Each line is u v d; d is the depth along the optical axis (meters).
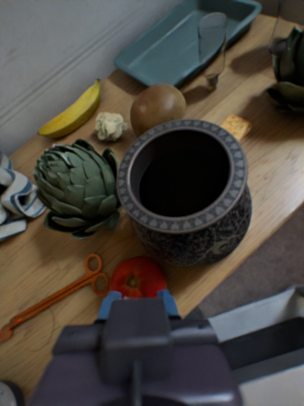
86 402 0.082
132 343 0.087
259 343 0.717
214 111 0.339
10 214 0.360
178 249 0.173
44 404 0.081
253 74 0.347
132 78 0.428
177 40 0.431
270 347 0.705
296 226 1.055
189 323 0.129
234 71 0.361
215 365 0.098
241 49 0.377
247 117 0.318
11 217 0.356
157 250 0.187
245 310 0.859
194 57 0.397
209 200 0.275
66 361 0.100
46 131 0.392
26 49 0.346
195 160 0.248
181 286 0.250
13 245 0.342
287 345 0.695
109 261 0.287
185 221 0.138
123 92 0.418
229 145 0.151
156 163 0.237
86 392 0.085
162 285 0.215
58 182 0.212
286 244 1.036
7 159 0.412
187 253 0.174
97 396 0.084
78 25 0.368
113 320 0.100
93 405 0.081
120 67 0.403
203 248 0.170
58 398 0.083
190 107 0.356
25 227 0.346
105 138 0.359
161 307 0.111
